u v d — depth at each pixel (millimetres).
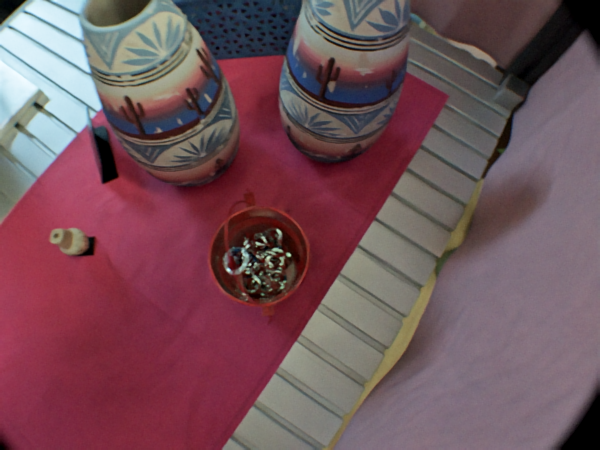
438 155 464
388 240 424
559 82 373
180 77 258
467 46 1595
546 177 297
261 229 389
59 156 458
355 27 240
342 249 420
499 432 167
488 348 238
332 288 406
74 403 361
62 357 377
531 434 145
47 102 489
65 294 400
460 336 287
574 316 169
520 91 456
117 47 217
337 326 393
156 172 358
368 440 290
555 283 200
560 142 291
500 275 274
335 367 380
